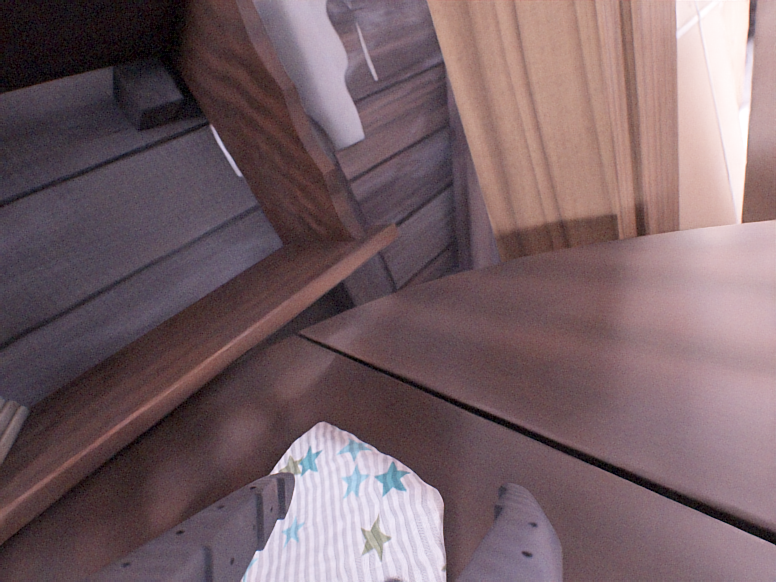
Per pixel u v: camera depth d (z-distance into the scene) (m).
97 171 0.499
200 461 0.223
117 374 0.369
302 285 0.358
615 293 0.195
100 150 0.499
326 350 0.275
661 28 0.297
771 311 0.147
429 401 0.183
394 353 0.233
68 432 0.291
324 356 0.268
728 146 1.040
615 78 0.271
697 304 0.166
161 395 0.279
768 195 0.441
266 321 0.327
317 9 0.677
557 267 0.242
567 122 0.298
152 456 0.252
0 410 0.357
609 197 0.311
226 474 0.202
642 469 0.117
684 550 0.096
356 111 0.741
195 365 0.297
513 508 0.074
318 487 0.150
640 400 0.137
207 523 0.070
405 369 0.214
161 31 0.401
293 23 0.607
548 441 0.142
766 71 0.383
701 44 0.904
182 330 0.406
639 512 0.108
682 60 0.815
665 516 0.104
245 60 0.349
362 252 0.389
